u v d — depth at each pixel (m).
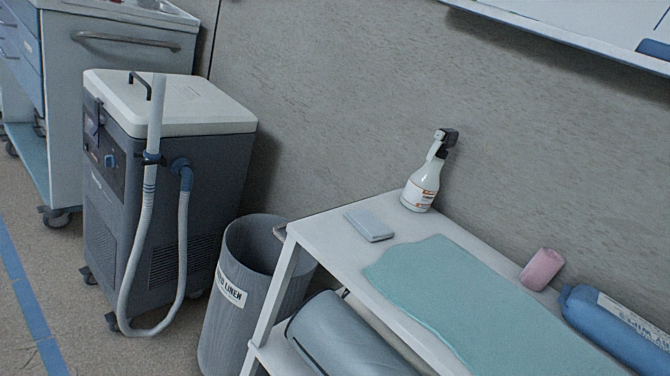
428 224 0.817
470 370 0.491
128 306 1.118
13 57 1.261
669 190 0.620
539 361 0.546
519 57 0.736
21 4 1.141
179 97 1.007
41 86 1.153
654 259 0.649
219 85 1.434
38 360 1.067
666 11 0.578
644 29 0.599
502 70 0.760
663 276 0.645
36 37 1.111
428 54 0.859
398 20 0.894
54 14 1.061
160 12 1.256
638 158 0.640
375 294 0.563
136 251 0.945
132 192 0.912
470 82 0.807
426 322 0.538
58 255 1.395
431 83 0.866
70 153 1.306
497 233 0.823
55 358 1.086
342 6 0.994
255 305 0.967
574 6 0.654
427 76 0.869
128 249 1.001
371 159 1.017
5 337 1.091
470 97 0.812
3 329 1.108
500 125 0.781
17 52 1.284
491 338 0.555
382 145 0.985
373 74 0.966
